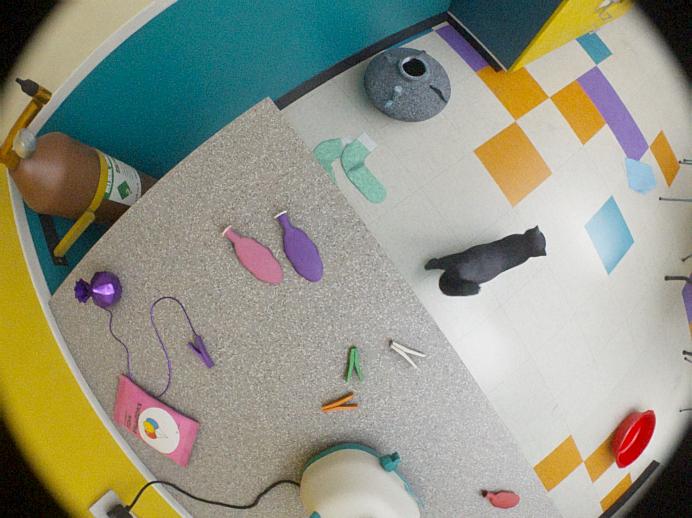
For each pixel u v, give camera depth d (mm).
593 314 1421
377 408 513
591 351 1413
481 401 513
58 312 518
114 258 523
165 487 503
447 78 1281
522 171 1450
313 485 423
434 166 1450
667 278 1397
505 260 1180
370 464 443
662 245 1436
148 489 467
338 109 1461
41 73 437
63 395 431
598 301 1424
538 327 1420
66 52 456
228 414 512
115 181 693
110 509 335
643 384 1400
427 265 1362
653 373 1402
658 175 1456
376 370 516
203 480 505
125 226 525
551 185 1448
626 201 1447
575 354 1413
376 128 1457
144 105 846
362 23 1170
